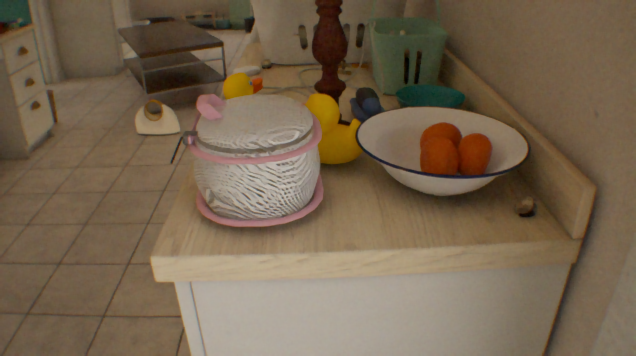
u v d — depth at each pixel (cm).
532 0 59.1
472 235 48.6
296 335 52.5
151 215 223.7
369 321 51.9
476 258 47.6
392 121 62.8
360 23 104.2
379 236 48.9
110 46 431.2
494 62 73.6
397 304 51.0
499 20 70.5
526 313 52.5
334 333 52.6
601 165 45.8
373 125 61.0
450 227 50.0
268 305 50.5
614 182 43.6
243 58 115.1
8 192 244.6
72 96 391.8
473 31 82.4
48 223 217.3
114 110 355.9
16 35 261.4
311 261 47.1
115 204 232.6
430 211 52.9
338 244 47.9
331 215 52.7
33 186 250.4
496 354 55.2
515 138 56.8
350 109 82.0
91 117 344.1
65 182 254.0
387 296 50.4
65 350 148.3
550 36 55.1
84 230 212.1
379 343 53.5
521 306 51.9
